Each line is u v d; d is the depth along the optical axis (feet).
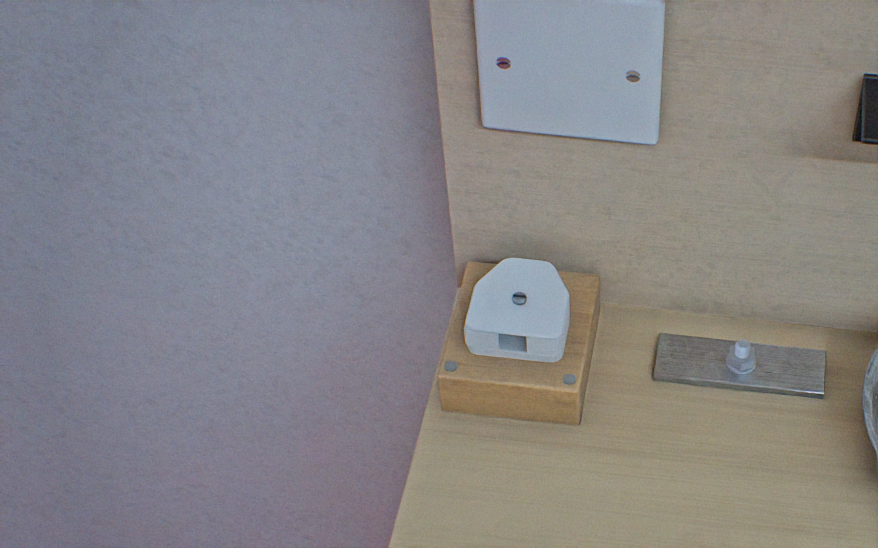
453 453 2.456
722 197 2.450
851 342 2.648
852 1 2.129
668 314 2.674
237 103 2.700
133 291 3.140
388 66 2.595
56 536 3.955
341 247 2.965
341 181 2.823
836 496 2.431
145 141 2.798
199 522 3.822
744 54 2.222
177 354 3.290
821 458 2.480
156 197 2.912
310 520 3.757
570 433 2.492
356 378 3.287
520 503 2.397
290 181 2.838
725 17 2.174
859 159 2.355
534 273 2.502
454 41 2.262
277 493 3.678
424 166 2.770
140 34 2.600
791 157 2.367
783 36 2.189
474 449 2.463
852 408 2.551
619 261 2.594
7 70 2.698
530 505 2.395
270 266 3.032
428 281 3.015
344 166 2.792
